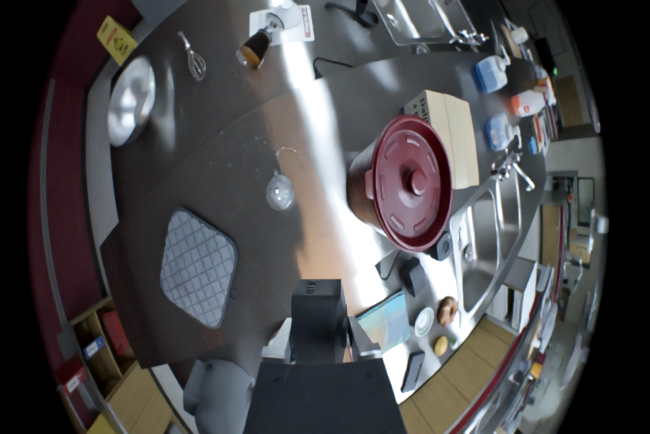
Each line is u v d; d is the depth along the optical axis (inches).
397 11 31.08
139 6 30.47
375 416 3.99
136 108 18.47
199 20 19.38
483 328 64.17
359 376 5.38
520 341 39.99
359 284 23.94
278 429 3.78
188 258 14.83
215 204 15.83
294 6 19.65
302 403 4.60
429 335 26.15
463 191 19.35
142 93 18.49
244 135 15.94
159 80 19.03
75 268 28.75
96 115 42.20
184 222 14.55
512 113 21.66
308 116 16.62
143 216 14.63
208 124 20.71
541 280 50.62
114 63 42.37
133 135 15.83
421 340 25.93
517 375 40.05
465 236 35.10
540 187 33.89
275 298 16.83
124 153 18.54
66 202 26.76
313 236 17.07
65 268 22.09
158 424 37.43
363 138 17.34
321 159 16.91
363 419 3.97
